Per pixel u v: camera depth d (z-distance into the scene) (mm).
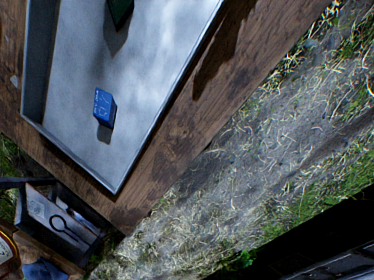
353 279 603
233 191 884
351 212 797
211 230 1083
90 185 294
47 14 155
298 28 148
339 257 673
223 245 1156
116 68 183
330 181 777
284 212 922
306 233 993
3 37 178
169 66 176
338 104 593
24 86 179
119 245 1302
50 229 794
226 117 202
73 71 189
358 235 909
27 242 428
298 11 141
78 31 167
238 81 178
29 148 261
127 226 348
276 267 963
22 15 165
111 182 282
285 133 678
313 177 777
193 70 177
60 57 182
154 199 296
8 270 479
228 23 152
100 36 167
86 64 184
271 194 864
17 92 212
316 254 932
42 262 433
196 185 892
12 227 418
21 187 632
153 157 247
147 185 280
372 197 744
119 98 202
